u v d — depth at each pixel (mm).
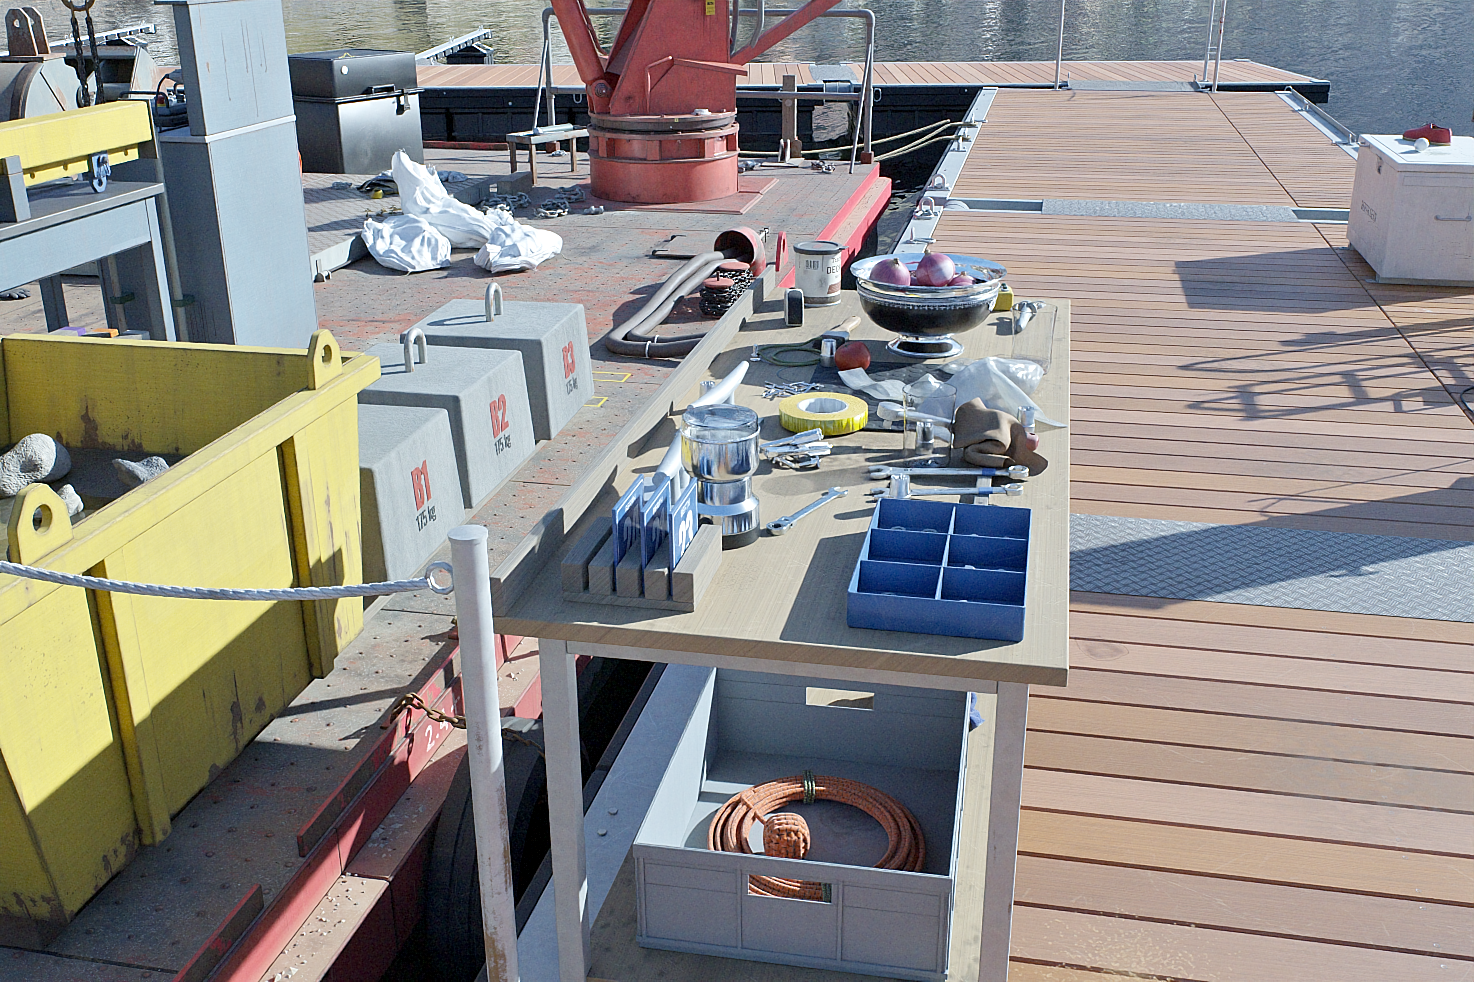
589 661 4197
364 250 7323
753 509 1874
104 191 4483
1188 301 6412
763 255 6844
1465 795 2766
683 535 1737
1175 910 2449
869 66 9966
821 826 2228
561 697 1762
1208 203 8665
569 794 1811
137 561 2382
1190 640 3372
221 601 2640
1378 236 6741
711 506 1859
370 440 3518
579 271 7044
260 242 5130
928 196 8879
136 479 2990
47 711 2187
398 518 3466
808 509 1982
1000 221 8177
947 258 2713
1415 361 5512
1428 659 3278
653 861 1920
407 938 2801
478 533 1520
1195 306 6328
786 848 2107
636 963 1948
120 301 4956
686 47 8623
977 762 2411
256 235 5101
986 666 1585
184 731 2552
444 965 2848
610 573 1709
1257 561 3775
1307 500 4188
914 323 2621
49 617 2176
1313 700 3109
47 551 2116
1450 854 2595
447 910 2816
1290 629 3428
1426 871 2545
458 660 3243
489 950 1704
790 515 1979
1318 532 3953
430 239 7189
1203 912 2444
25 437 3080
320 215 7751
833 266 3042
